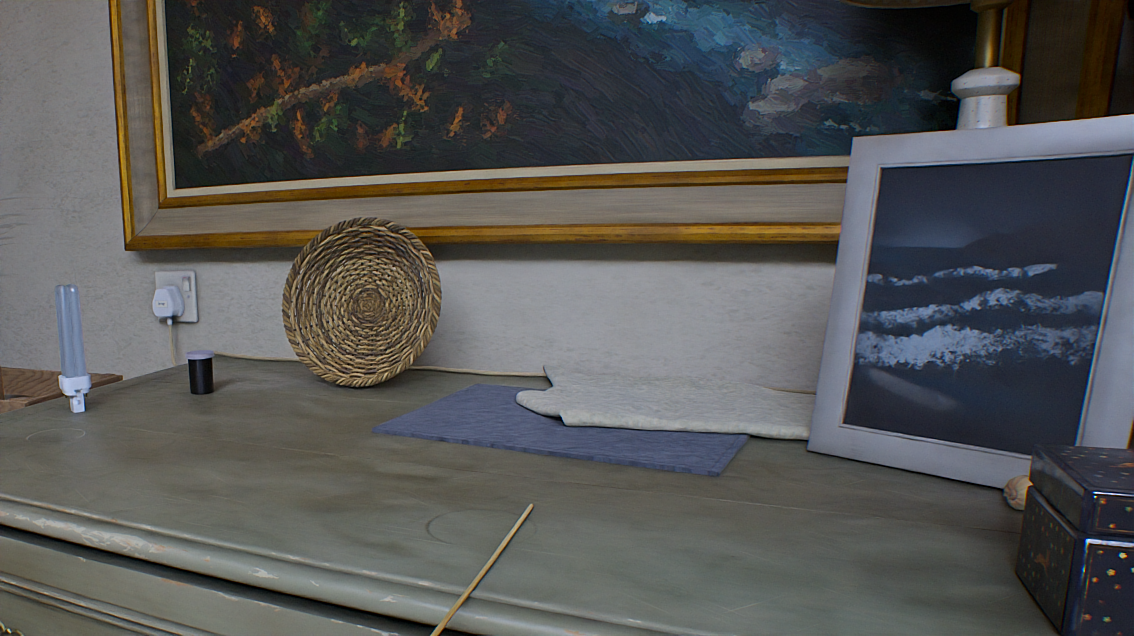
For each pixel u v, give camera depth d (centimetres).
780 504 62.0
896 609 45.0
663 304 108.7
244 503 69.6
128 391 115.8
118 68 142.2
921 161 66.8
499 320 121.1
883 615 44.4
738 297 103.6
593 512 63.2
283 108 130.9
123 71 142.5
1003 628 42.0
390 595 53.0
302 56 127.5
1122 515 38.3
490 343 122.4
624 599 49.1
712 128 99.8
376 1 119.6
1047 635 41.1
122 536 64.9
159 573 66.9
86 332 165.0
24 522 70.5
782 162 95.8
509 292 119.5
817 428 72.9
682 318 107.7
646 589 50.1
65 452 87.1
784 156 96.1
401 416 93.3
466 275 122.5
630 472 71.7
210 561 60.2
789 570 51.0
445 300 124.9
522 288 118.4
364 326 113.0
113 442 90.1
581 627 47.1
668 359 109.6
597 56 105.3
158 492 73.3
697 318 106.7
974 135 63.6
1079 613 39.8
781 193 96.0
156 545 63.1
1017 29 80.9
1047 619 42.6
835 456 72.1
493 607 50.1
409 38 118.1
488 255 120.2
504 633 49.1
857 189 70.9
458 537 60.2
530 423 87.6
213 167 139.8
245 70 133.2
